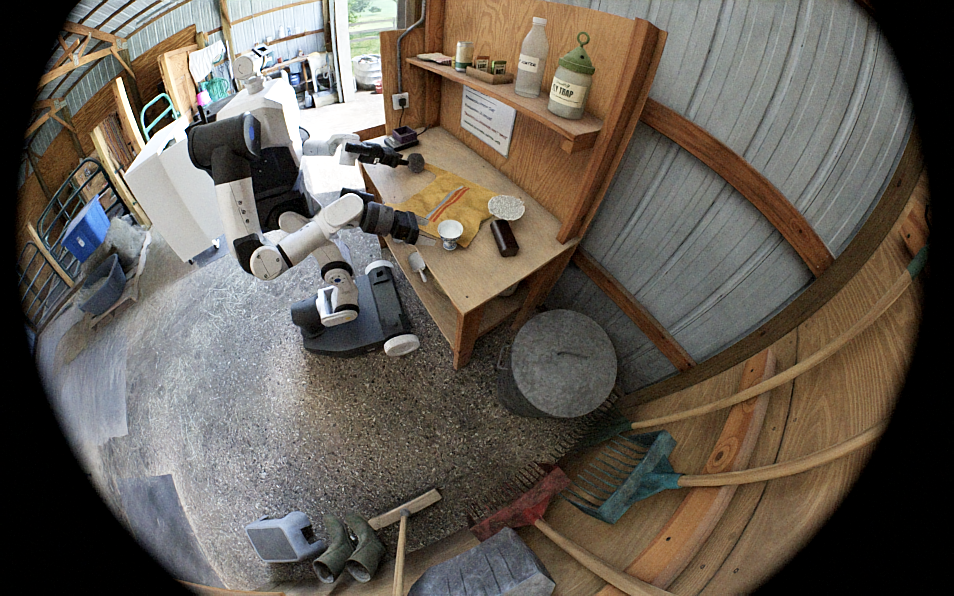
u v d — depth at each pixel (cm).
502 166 117.4
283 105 48.8
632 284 100.9
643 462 37.7
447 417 116.2
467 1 86.2
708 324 71.3
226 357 110.3
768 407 22.7
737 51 34.6
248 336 125.2
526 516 48.3
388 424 109.4
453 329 118.9
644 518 25.6
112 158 83.8
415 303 162.8
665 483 27.2
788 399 18.1
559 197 95.9
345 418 106.9
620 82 50.5
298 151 64.3
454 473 94.5
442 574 28.5
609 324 122.4
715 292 68.0
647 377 105.6
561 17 60.5
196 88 246.4
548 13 63.0
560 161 88.6
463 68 86.1
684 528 13.0
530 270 82.8
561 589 15.2
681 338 84.0
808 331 23.4
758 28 24.9
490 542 40.2
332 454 91.0
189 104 227.4
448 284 76.8
